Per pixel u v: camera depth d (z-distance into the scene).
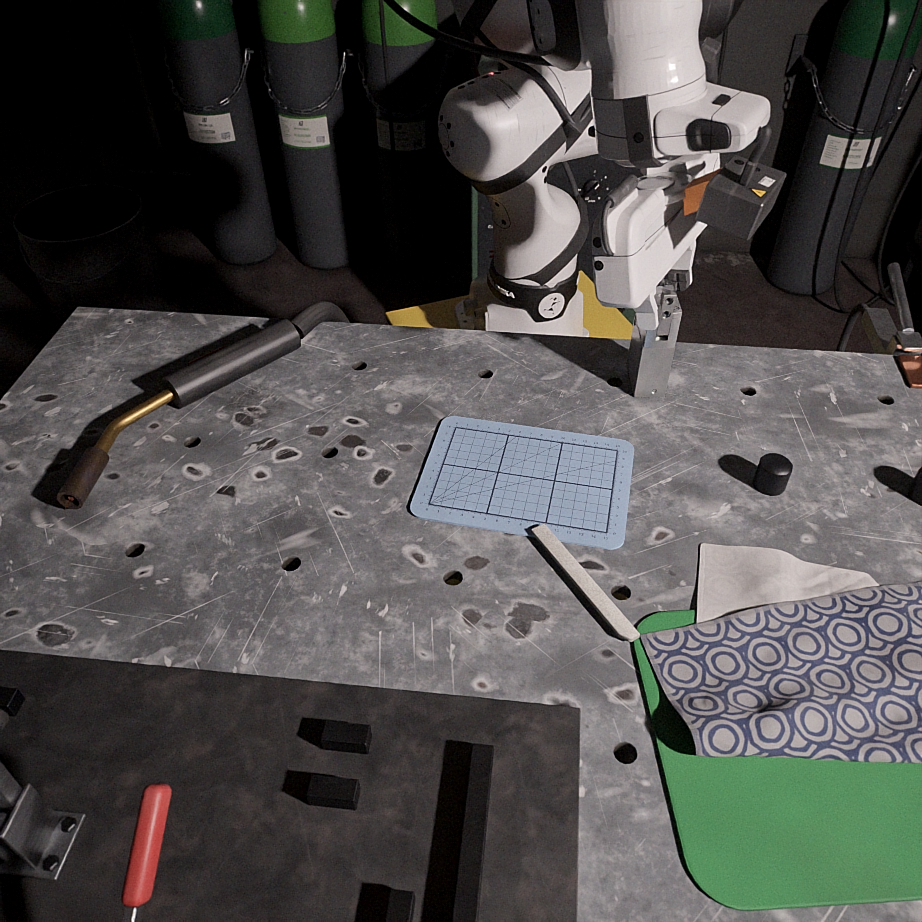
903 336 0.825
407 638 0.589
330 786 0.488
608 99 0.609
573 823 0.484
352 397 0.788
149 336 0.865
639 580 0.625
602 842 0.484
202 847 0.476
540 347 0.845
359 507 0.683
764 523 0.666
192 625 0.598
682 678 0.558
